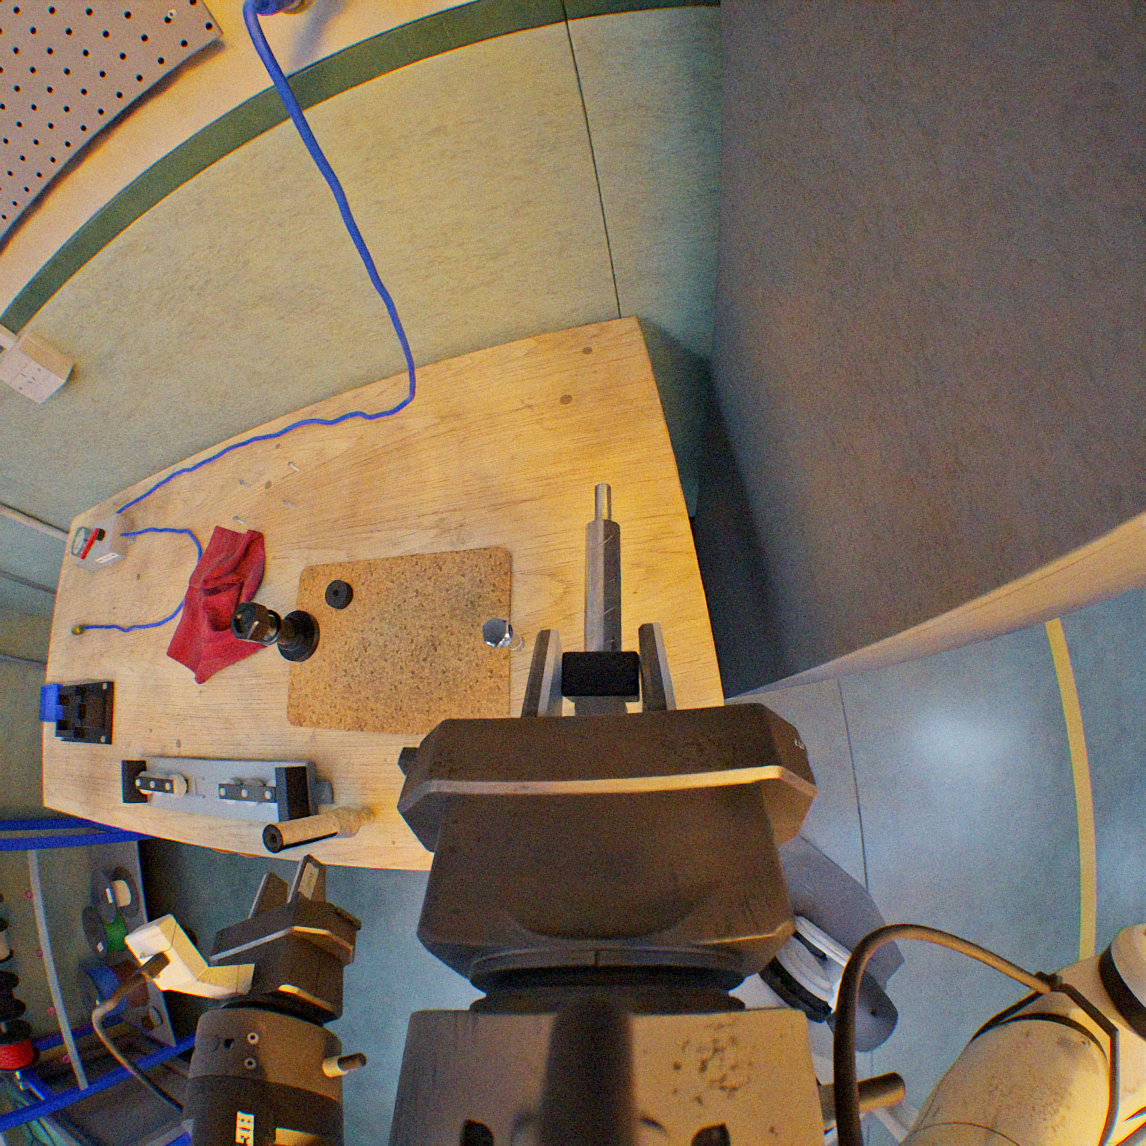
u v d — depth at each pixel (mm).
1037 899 852
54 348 377
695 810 106
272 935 218
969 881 929
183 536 600
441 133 321
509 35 243
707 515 983
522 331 588
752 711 126
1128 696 938
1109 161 54
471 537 505
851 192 190
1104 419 93
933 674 1117
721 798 107
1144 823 805
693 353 661
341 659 488
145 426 578
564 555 481
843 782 1090
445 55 250
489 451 532
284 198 340
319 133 290
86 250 292
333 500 555
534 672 168
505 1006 71
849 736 1120
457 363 582
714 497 861
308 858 296
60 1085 523
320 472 573
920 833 1005
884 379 226
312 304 476
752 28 192
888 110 132
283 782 415
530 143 345
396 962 1128
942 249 144
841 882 880
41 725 1159
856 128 159
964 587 190
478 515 511
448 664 466
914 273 169
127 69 151
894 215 165
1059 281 93
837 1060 70
